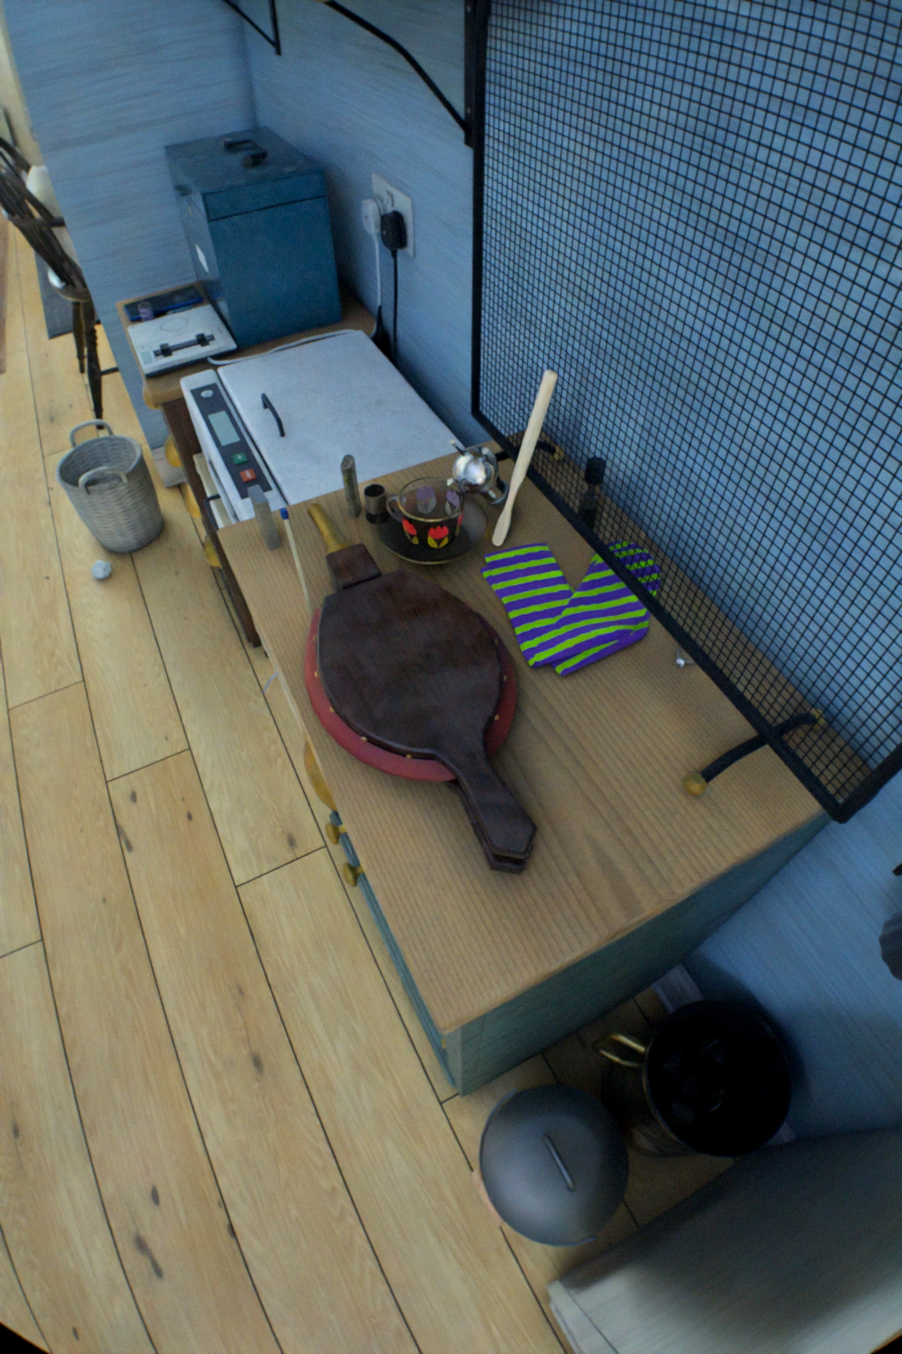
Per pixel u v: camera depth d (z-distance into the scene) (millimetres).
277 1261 953
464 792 529
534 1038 857
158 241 1572
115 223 1496
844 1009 740
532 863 533
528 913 510
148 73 1301
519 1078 1121
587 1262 948
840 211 416
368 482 813
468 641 608
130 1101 1088
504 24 620
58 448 2187
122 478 1684
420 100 822
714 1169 1029
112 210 1473
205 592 1790
